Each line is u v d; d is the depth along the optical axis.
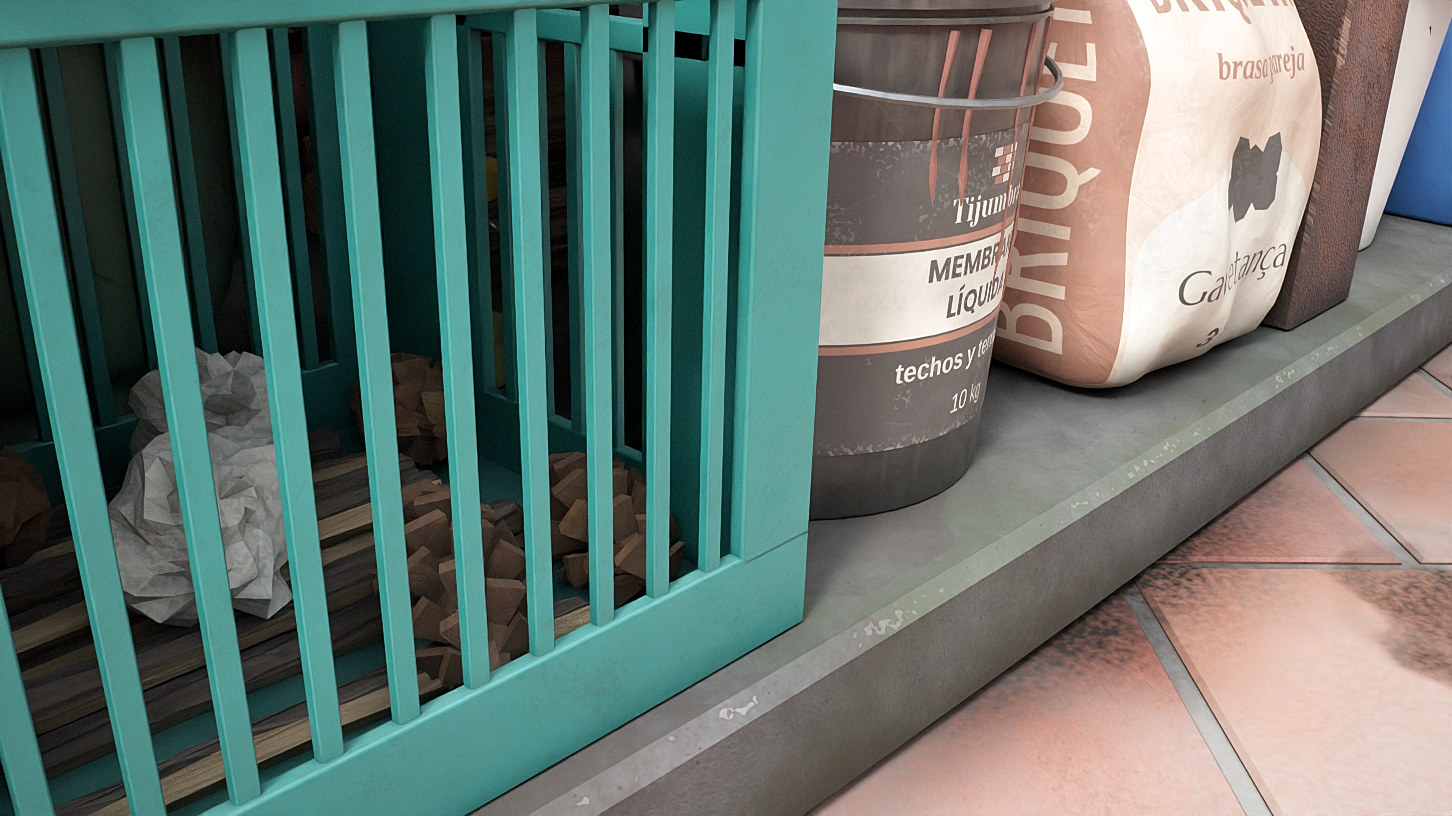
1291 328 0.879
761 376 0.450
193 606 0.428
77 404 0.276
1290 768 0.562
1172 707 0.605
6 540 0.458
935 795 0.542
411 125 0.602
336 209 0.622
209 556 0.311
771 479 0.472
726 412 0.504
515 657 0.422
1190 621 0.676
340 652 0.467
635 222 0.566
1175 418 0.728
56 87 0.511
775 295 0.442
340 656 0.470
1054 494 0.632
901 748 0.571
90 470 0.282
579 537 0.498
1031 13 0.543
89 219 0.567
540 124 0.538
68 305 0.268
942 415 0.603
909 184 0.535
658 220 0.393
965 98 0.531
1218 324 0.758
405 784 0.379
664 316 0.407
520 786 0.418
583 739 0.434
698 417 0.516
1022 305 0.745
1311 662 0.642
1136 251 0.706
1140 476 0.671
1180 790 0.548
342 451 0.636
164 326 0.286
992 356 0.789
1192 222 0.698
